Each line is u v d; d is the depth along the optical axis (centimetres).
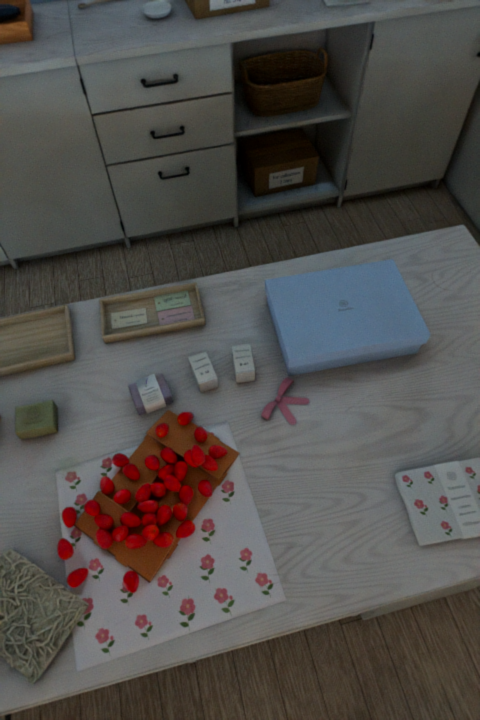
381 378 92.2
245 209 227.4
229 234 231.4
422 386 91.1
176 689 135.8
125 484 81.9
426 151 222.2
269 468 83.3
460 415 87.7
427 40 181.3
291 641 141.3
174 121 183.0
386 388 91.1
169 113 180.2
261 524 78.4
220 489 81.6
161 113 179.5
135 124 180.4
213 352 96.4
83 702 134.7
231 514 79.3
